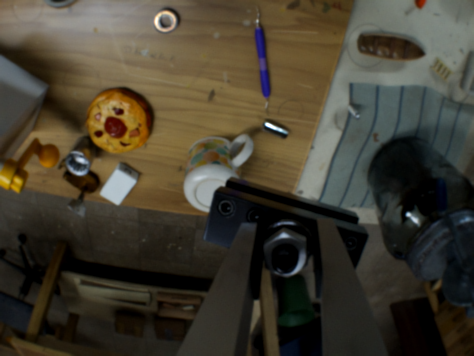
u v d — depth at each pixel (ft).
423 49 1.503
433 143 1.856
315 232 0.452
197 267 6.474
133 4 1.317
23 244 5.884
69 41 1.390
